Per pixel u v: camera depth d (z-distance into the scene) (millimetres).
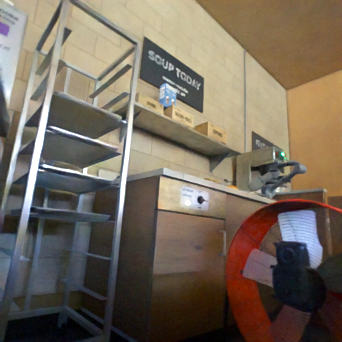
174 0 2580
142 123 1952
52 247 1480
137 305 1139
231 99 3093
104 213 1549
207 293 1329
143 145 2052
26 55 1522
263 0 2791
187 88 2509
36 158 942
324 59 3615
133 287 1187
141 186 1308
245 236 1202
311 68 3813
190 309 1230
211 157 2632
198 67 2712
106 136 1828
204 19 2917
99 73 1856
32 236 1416
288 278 906
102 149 1190
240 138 3117
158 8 2396
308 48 3430
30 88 1421
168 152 2236
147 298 1098
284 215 1086
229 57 3197
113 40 1983
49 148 1227
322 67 3778
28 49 1535
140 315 1110
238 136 3090
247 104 3359
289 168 4047
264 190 2099
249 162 2726
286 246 934
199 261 1319
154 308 1087
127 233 1317
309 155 3884
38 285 1404
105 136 1822
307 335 863
